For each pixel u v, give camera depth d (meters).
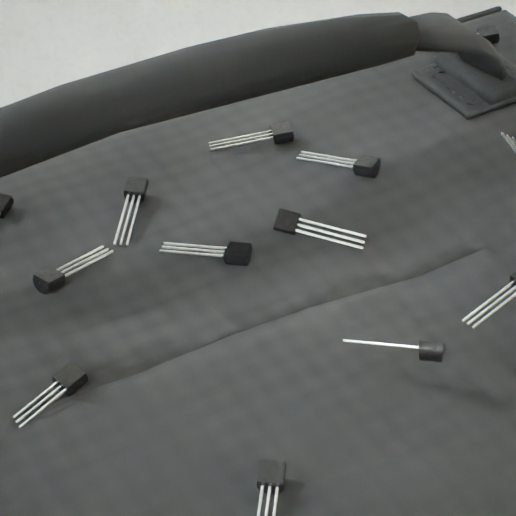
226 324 0.277
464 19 0.381
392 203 0.310
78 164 0.320
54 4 0.506
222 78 0.295
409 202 0.311
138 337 0.274
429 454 0.254
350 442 0.255
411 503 0.243
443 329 0.284
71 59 0.520
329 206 0.309
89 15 0.510
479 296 0.292
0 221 0.301
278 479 0.240
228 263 0.290
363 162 0.313
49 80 0.525
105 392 0.262
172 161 0.322
